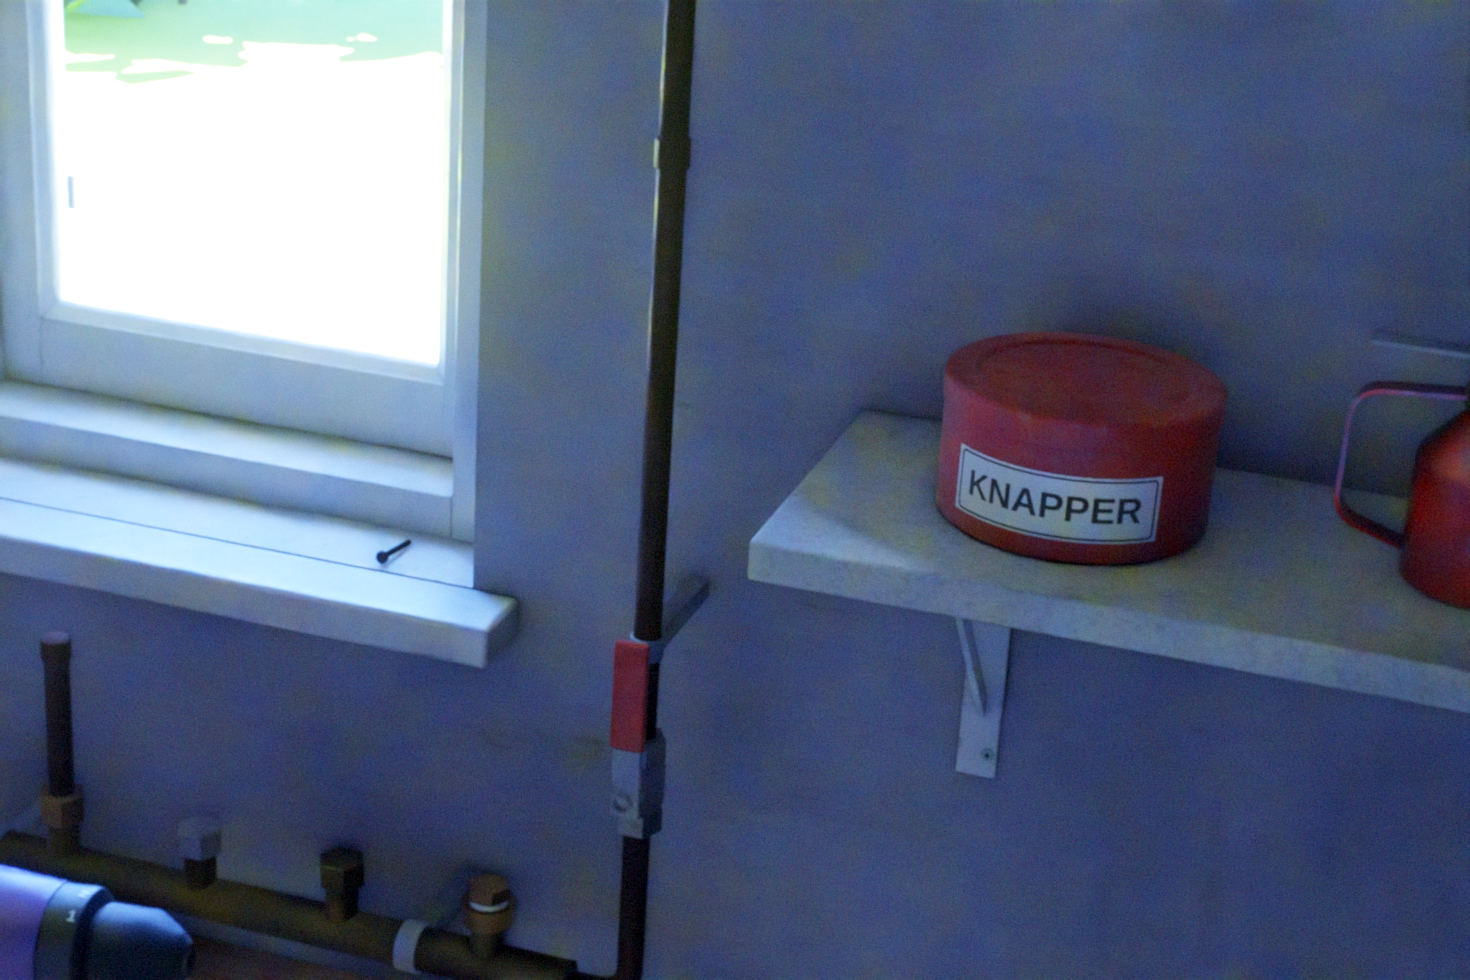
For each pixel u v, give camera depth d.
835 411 1.366
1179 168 1.266
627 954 1.413
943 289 1.325
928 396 1.347
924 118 1.297
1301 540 1.223
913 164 1.307
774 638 1.424
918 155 1.305
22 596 1.576
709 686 1.447
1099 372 1.220
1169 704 1.363
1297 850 1.369
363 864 1.457
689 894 1.498
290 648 1.527
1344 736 1.339
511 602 1.459
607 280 1.382
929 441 1.318
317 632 1.457
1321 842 1.363
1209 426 1.177
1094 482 1.161
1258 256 1.268
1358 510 1.264
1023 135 1.284
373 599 1.450
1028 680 1.384
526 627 1.471
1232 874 1.385
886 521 1.214
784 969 1.495
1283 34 1.228
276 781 1.563
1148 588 1.158
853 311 1.344
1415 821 1.342
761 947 1.495
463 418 1.507
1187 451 1.172
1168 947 1.412
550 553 1.450
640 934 1.410
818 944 1.482
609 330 1.392
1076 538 1.171
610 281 1.382
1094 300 1.302
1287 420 1.291
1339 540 1.226
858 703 1.421
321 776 1.552
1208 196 1.266
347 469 1.558
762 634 1.425
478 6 1.417
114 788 1.604
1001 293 1.316
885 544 1.188
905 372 1.347
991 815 1.419
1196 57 1.245
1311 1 1.219
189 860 1.483
